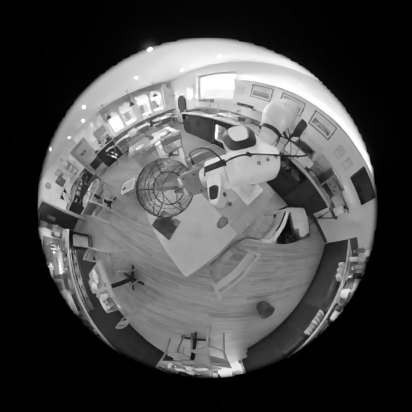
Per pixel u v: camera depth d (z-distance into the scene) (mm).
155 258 1190
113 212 1368
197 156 976
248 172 152
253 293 944
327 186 641
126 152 2588
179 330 580
